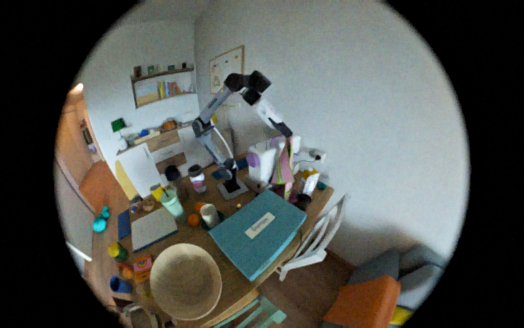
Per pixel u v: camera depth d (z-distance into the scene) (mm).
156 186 626
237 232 387
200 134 530
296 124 794
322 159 718
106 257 564
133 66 729
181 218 516
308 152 819
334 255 974
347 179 676
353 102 480
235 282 349
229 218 430
